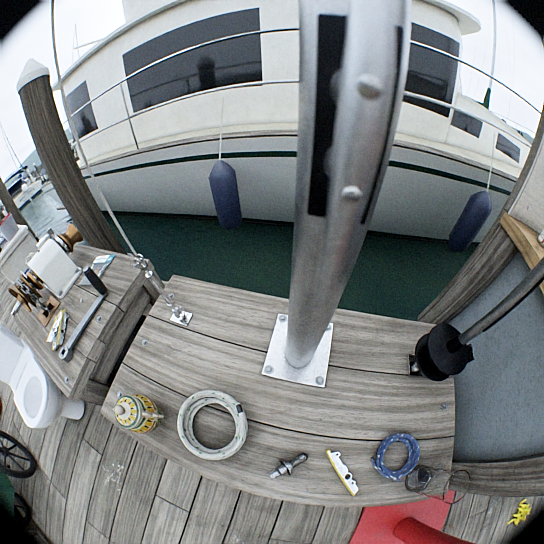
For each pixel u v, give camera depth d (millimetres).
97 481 439
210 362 456
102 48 783
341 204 75
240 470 294
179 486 542
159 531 338
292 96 1291
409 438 292
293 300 247
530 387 158
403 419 338
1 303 1126
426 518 307
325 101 74
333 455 304
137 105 1431
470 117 950
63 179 803
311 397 399
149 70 1126
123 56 936
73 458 477
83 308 469
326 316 245
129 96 1335
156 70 1136
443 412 324
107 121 1557
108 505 357
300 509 492
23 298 353
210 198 1912
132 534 272
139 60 1016
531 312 217
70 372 335
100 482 442
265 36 895
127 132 1689
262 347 482
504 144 985
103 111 1442
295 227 178
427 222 1657
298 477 282
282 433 349
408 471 236
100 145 1823
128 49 884
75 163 852
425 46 444
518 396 183
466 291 472
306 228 155
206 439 336
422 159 973
